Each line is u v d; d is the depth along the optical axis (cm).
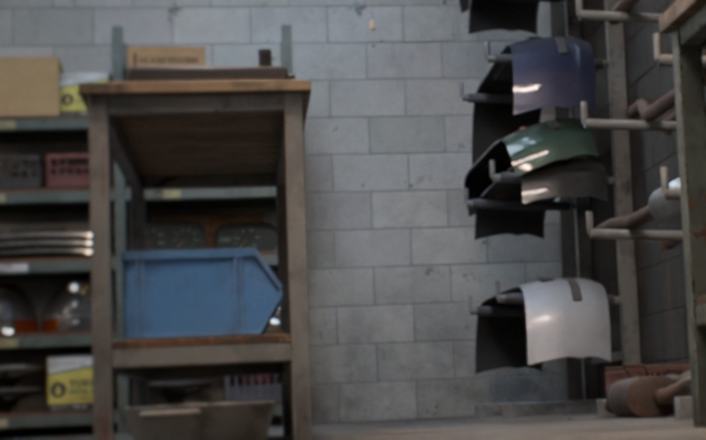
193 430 341.1
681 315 678.4
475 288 922.1
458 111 932.5
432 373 912.7
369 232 916.5
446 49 935.7
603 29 810.5
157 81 382.0
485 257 925.0
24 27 899.8
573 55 732.6
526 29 888.8
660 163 707.4
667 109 562.5
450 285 920.3
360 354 907.6
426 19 935.8
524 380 920.3
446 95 932.5
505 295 743.7
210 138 448.3
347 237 914.2
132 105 382.7
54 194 847.8
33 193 846.2
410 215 921.1
